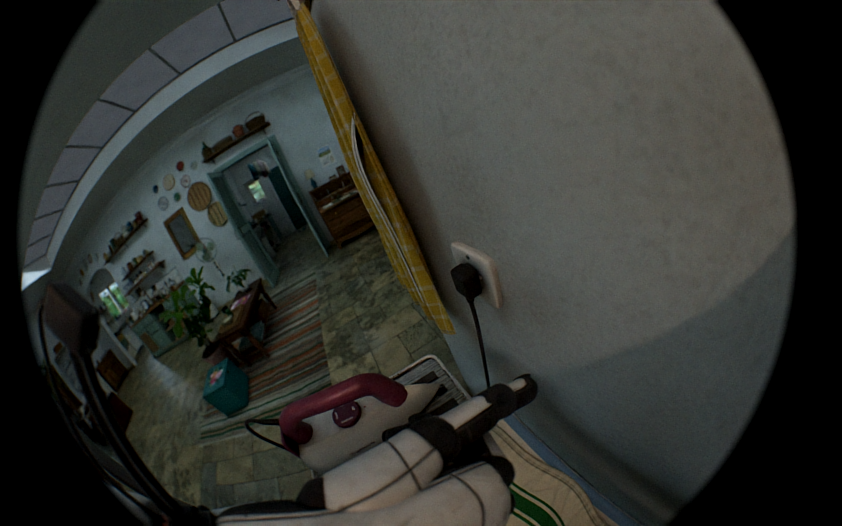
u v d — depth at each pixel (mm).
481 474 65
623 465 109
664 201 65
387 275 2461
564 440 259
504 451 199
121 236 2092
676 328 68
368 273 2656
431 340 1485
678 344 66
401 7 141
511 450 197
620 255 103
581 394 183
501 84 123
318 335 1937
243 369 1762
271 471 776
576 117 92
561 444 276
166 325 2684
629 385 112
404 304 1935
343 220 3604
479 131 168
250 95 2796
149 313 2365
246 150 3066
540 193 146
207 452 842
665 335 77
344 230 3650
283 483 702
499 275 253
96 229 1724
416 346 1482
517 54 98
